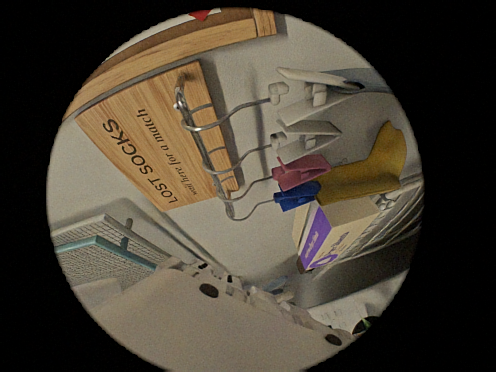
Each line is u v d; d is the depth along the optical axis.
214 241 0.407
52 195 0.201
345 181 0.196
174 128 0.158
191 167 0.200
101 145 0.154
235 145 0.203
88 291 0.059
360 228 0.224
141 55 0.105
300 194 0.183
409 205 0.507
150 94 0.130
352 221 0.195
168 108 0.143
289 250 0.575
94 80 0.107
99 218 0.212
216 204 0.290
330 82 0.089
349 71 0.111
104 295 0.065
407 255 0.826
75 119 0.127
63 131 0.142
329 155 0.244
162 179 0.206
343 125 0.205
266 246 0.500
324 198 0.179
